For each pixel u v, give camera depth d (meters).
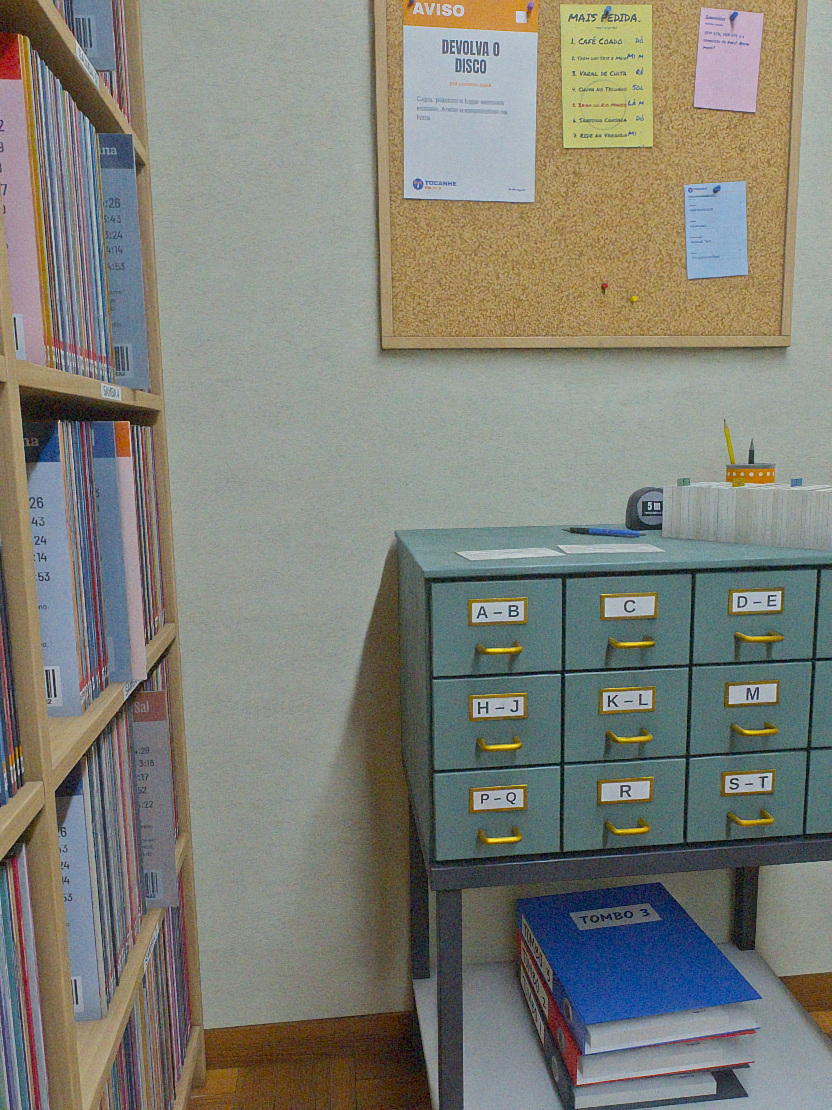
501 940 1.511
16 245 0.794
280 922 1.458
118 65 1.119
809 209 1.374
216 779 1.406
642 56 1.294
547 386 1.369
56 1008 0.741
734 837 1.050
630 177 1.320
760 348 1.400
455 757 0.992
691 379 1.395
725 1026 1.175
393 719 1.426
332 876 1.456
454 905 1.027
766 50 1.314
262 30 1.242
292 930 1.463
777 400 1.417
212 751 1.398
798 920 1.575
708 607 1.000
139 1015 1.077
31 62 0.793
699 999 1.166
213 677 1.380
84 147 0.963
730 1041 1.217
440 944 1.033
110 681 0.995
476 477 1.379
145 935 1.086
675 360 1.387
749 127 1.329
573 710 1.000
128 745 1.075
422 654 1.021
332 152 1.278
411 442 1.358
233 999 1.470
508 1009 1.368
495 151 1.291
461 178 1.291
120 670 0.995
